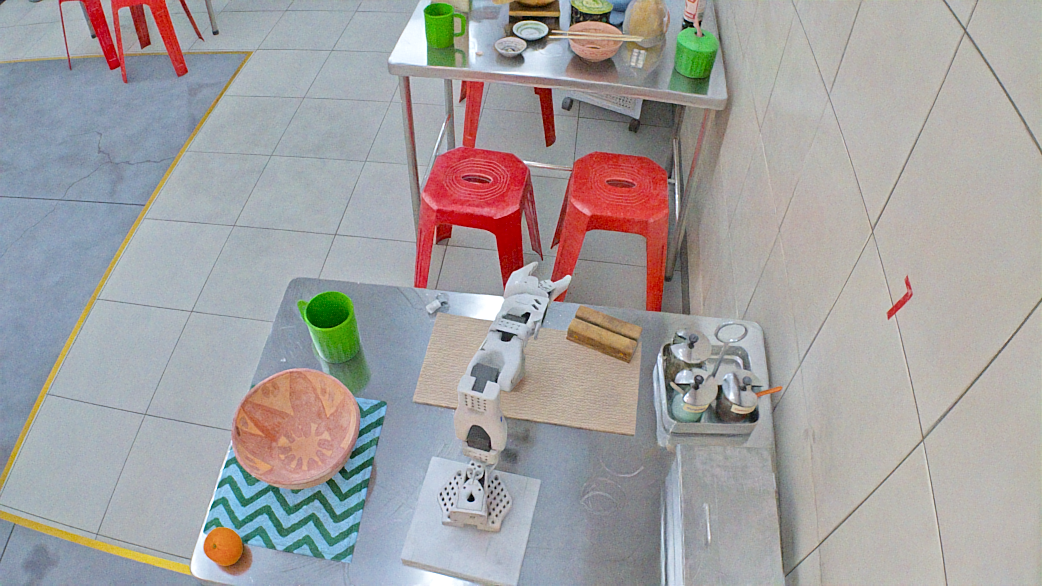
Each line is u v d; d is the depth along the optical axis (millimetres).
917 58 728
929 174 698
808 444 1003
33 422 1930
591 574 988
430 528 1012
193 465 1877
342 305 1199
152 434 1931
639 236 2460
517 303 1034
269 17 3438
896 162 786
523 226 2478
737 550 941
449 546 995
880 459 756
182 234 2438
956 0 627
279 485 977
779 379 1187
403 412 1151
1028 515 461
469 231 2458
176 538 1738
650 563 998
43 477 1817
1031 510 459
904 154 764
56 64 3251
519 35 1846
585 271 2354
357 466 1084
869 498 768
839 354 927
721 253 1764
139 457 1882
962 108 625
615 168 2001
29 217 2503
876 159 847
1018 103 521
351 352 1200
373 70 3090
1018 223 522
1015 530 475
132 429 1938
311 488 1057
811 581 900
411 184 2160
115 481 1829
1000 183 553
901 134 773
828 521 880
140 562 1686
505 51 1820
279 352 1219
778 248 1272
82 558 1676
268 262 2356
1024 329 503
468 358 1215
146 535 1736
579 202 1907
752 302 1422
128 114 2919
